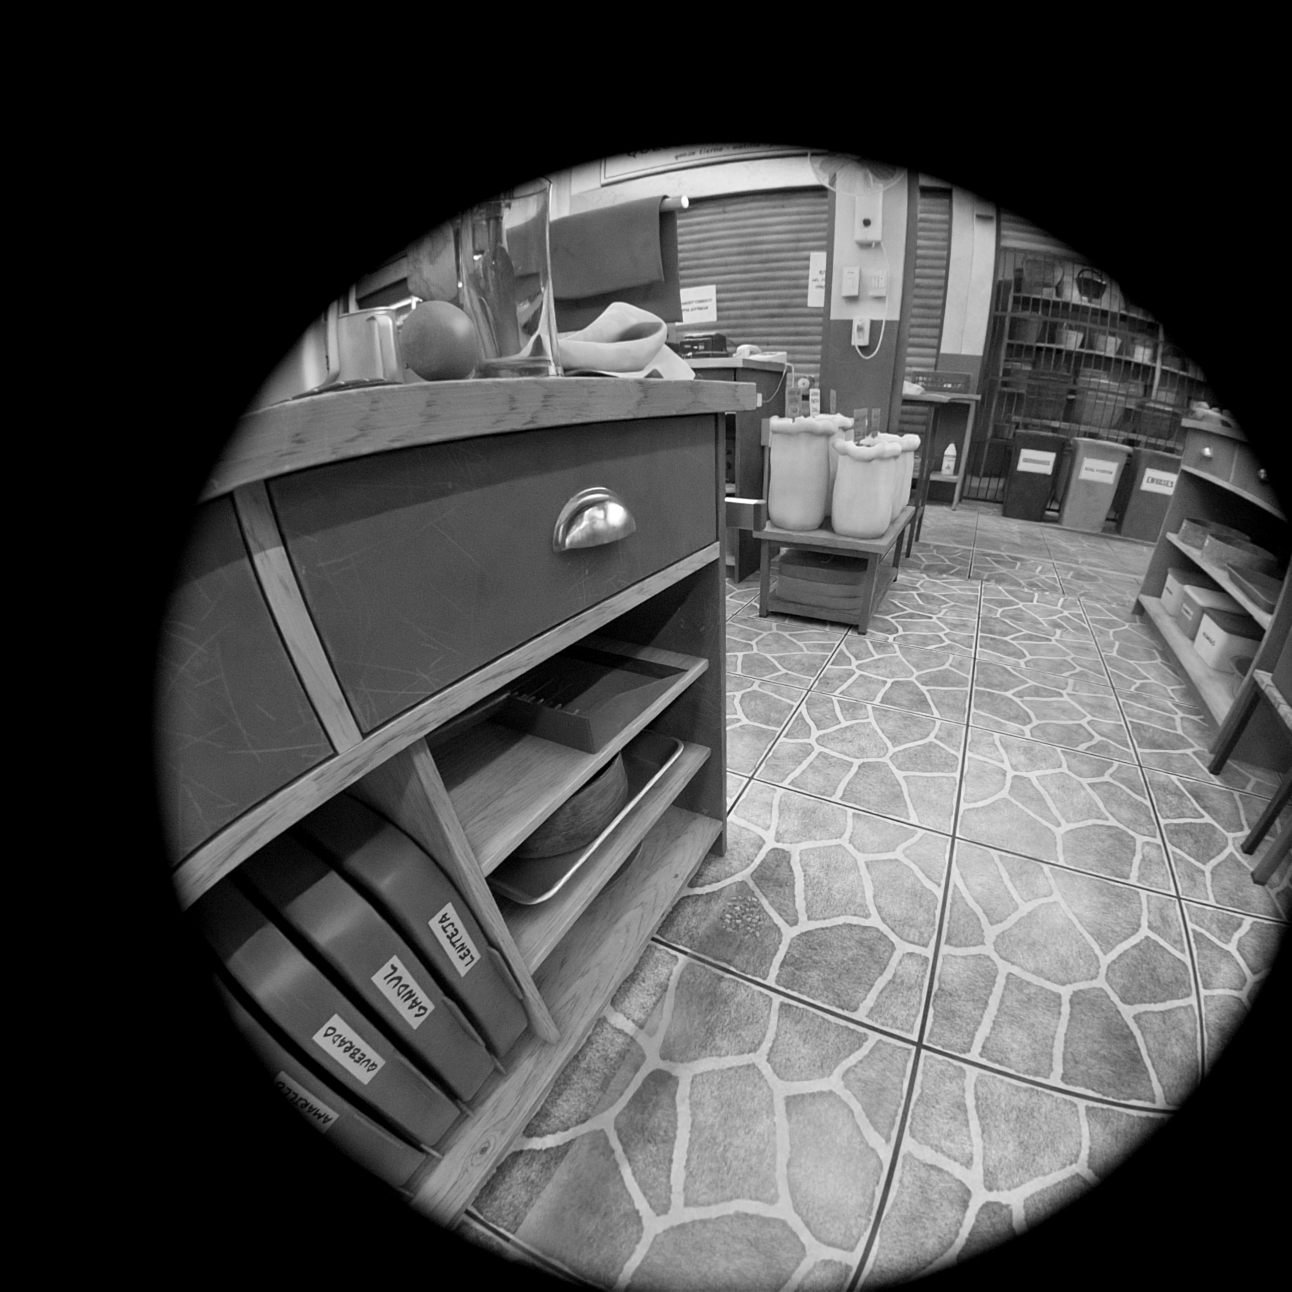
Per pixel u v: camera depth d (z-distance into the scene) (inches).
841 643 70.45
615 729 22.56
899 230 69.93
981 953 31.66
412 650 11.56
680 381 16.69
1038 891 35.64
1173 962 30.05
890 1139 22.97
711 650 28.80
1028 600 86.74
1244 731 46.63
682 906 34.81
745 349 79.43
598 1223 19.72
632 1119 23.80
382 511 9.99
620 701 22.39
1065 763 48.25
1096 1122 22.52
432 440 9.49
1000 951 31.72
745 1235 19.55
